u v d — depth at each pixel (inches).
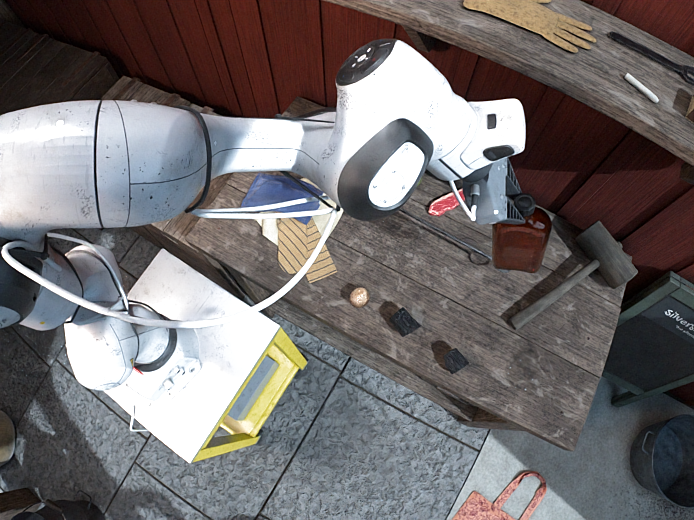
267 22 39.65
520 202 21.85
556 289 36.14
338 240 39.60
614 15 21.85
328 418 62.43
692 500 49.98
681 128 17.95
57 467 57.76
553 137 33.92
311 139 17.44
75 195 10.40
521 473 58.53
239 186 41.98
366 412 62.78
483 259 38.81
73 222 11.18
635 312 43.44
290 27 38.82
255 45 43.93
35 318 17.04
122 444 60.06
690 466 55.48
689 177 25.47
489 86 33.15
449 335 36.01
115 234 74.82
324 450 60.45
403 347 35.63
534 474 57.99
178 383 34.57
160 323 10.96
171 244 58.20
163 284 38.53
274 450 60.46
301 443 61.33
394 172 14.94
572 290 37.54
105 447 59.70
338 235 39.78
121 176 10.79
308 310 36.93
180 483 58.02
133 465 58.84
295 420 62.29
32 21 66.23
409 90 14.07
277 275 38.21
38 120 9.72
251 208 17.13
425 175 42.45
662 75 19.52
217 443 39.18
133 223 12.25
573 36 19.99
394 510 56.92
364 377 64.92
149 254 73.21
